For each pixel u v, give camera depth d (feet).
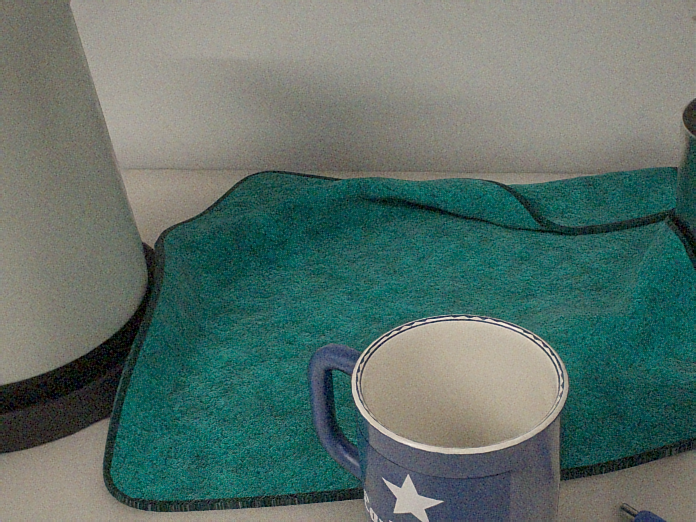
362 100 2.400
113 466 1.699
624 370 1.831
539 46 2.279
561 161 2.417
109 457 1.708
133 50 2.406
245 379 1.886
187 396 1.853
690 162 1.848
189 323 1.986
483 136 2.409
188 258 2.145
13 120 1.618
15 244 1.679
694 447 1.699
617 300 1.978
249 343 1.967
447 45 2.305
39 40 1.633
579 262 2.097
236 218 2.206
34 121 1.645
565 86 2.320
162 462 1.727
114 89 2.465
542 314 1.948
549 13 2.238
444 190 2.199
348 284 2.097
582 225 2.181
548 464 1.356
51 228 1.709
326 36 2.329
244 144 2.498
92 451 1.784
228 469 1.711
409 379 1.520
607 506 1.618
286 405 1.825
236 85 2.420
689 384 1.804
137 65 2.425
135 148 2.542
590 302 1.985
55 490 1.717
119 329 1.870
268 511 1.652
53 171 1.690
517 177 2.413
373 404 1.471
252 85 2.415
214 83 2.424
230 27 2.347
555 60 2.292
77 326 1.789
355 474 1.598
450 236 2.211
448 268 2.120
